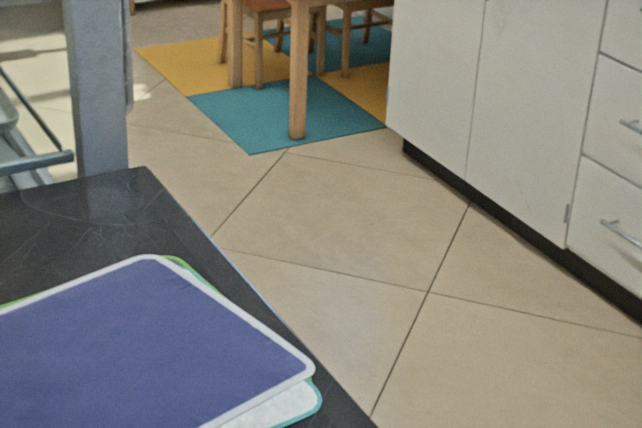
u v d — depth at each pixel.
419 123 3.046
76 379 0.814
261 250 2.745
